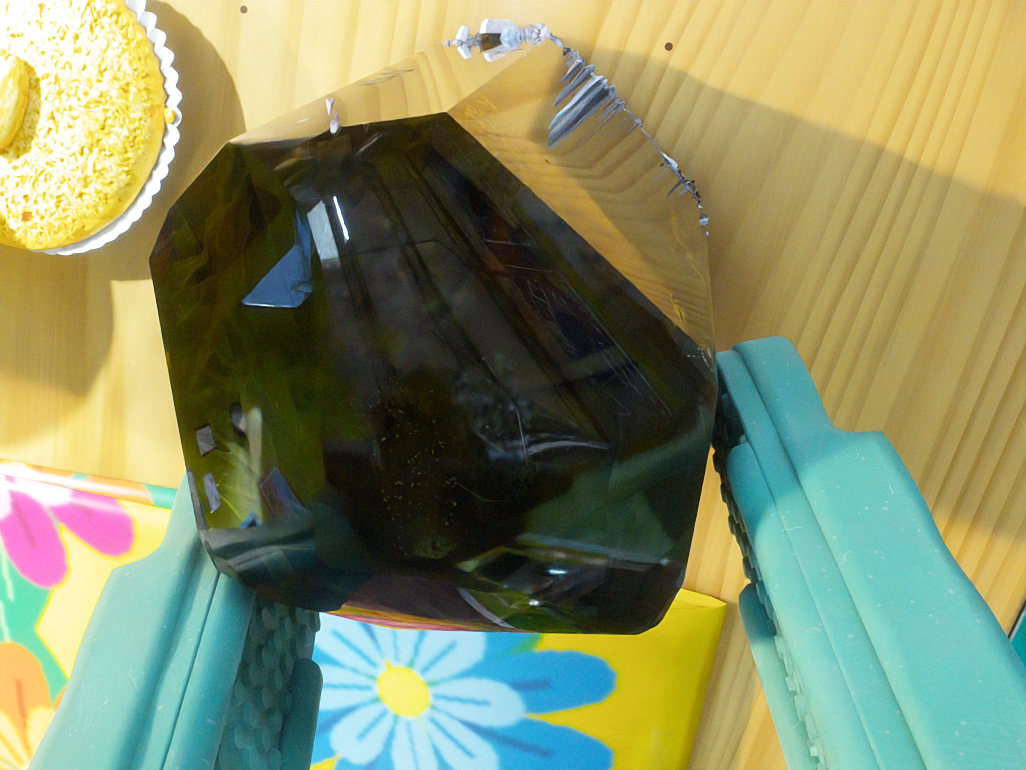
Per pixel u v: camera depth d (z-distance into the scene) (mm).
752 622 111
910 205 213
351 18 214
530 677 251
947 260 216
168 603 99
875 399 229
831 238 218
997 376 223
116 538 264
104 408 254
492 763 262
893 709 72
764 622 110
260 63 219
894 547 86
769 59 206
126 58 208
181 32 219
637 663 248
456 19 211
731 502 122
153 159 219
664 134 214
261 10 215
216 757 86
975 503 235
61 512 263
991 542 238
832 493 93
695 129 213
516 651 249
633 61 210
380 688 267
